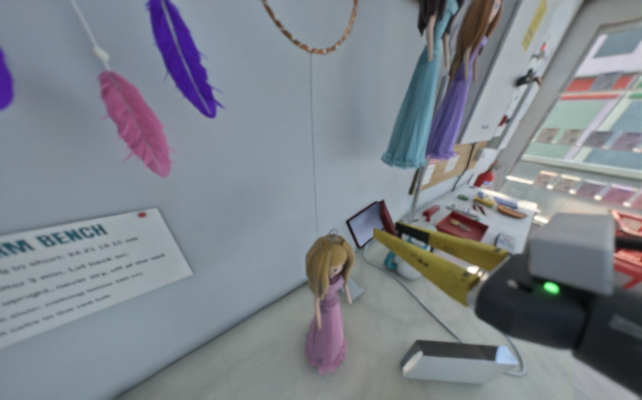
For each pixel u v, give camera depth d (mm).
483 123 605
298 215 388
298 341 392
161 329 302
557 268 87
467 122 521
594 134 1257
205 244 285
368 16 287
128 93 140
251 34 208
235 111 231
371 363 363
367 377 343
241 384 326
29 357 211
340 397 317
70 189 174
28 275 180
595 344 88
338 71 297
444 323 438
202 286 315
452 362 291
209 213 267
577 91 1270
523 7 400
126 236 215
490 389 337
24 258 173
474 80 383
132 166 194
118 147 182
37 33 132
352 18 223
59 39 138
